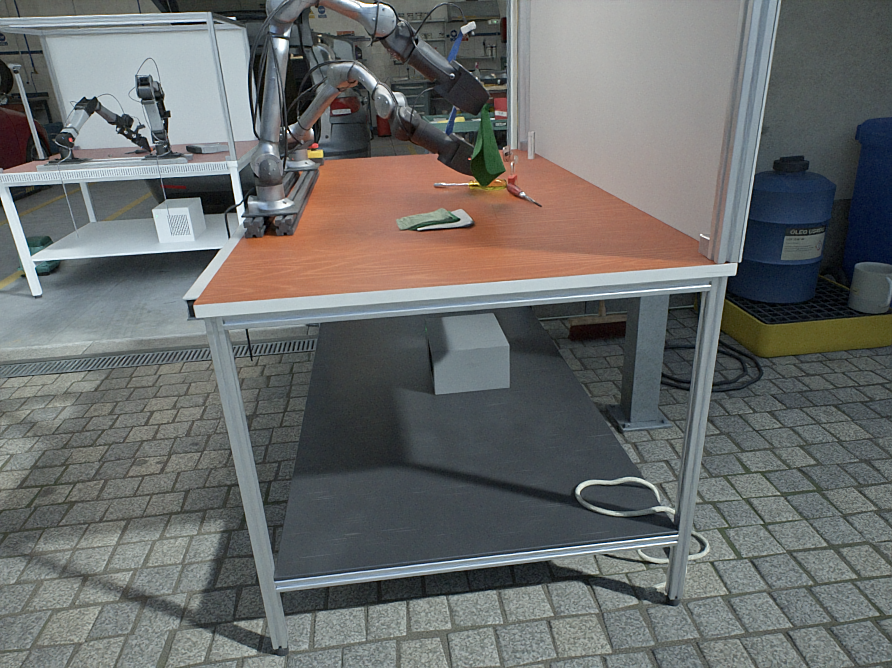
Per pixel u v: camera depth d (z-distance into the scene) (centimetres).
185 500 198.6
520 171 219.5
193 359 293.6
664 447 213.0
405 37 151.8
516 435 181.9
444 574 164.8
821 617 147.9
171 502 197.3
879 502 183.6
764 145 299.5
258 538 131.6
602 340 293.8
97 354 303.4
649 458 207.6
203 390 265.3
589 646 143.3
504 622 150.7
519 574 163.6
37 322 346.1
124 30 423.5
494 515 150.6
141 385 272.1
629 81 159.4
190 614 156.4
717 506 185.2
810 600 152.5
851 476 195.7
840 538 171.1
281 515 189.4
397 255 131.3
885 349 273.2
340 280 117.7
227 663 143.4
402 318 268.1
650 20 145.0
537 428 184.8
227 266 129.1
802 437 215.9
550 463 168.8
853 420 224.3
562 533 144.0
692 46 127.3
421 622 151.3
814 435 215.9
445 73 149.9
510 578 163.0
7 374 287.3
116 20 330.9
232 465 214.7
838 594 153.9
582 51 192.3
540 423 187.2
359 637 148.2
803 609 150.1
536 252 129.0
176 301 368.1
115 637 151.8
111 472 213.6
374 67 1108.7
